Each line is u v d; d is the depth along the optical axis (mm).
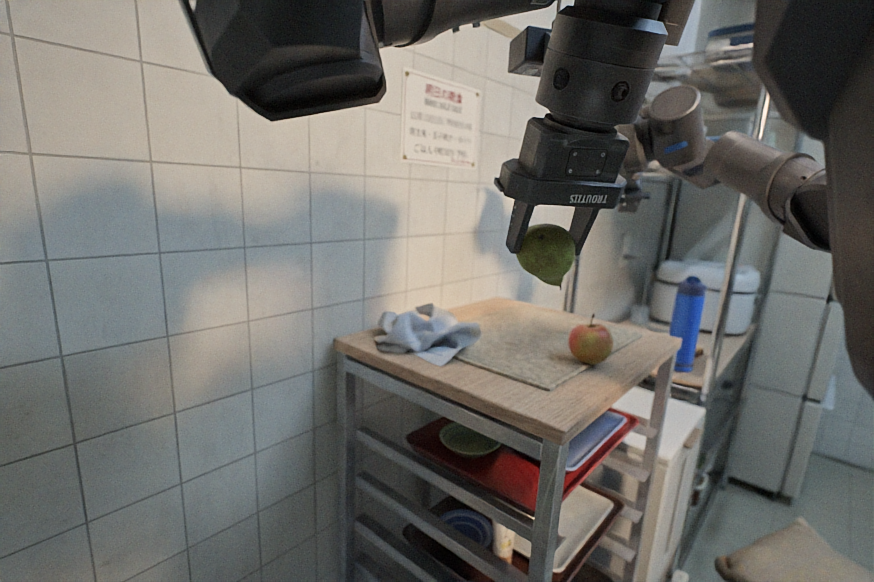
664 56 1107
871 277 172
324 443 771
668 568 1153
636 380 649
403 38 302
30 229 441
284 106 266
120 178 487
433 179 848
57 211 453
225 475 645
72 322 479
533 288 1215
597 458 733
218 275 584
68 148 450
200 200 551
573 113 368
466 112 879
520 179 407
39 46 421
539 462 706
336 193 694
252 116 578
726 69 1196
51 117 437
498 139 975
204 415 605
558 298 1340
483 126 928
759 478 1908
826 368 1713
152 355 543
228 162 567
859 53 158
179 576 622
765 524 1767
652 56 349
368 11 254
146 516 574
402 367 633
